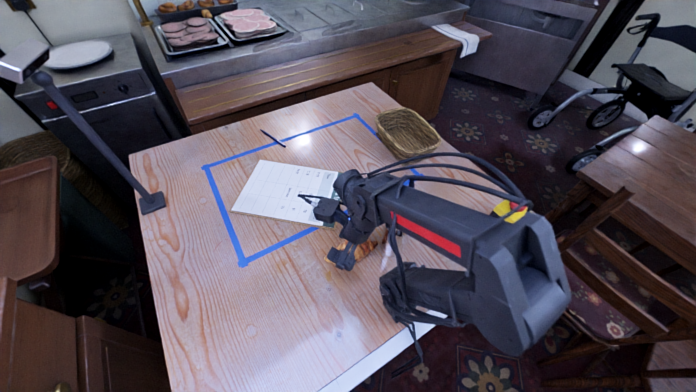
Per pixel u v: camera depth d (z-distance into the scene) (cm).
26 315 53.5
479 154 217.0
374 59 133.3
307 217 73.1
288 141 92.9
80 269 127.1
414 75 181.5
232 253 66.2
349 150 91.3
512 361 126.2
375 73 161.4
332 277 63.4
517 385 120.2
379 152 91.3
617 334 92.3
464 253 28.1
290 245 68.2
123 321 130.0
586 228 77.6
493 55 244.3
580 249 113.1
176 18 135.2
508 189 30.9
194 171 82.6
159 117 132.7
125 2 131.1
